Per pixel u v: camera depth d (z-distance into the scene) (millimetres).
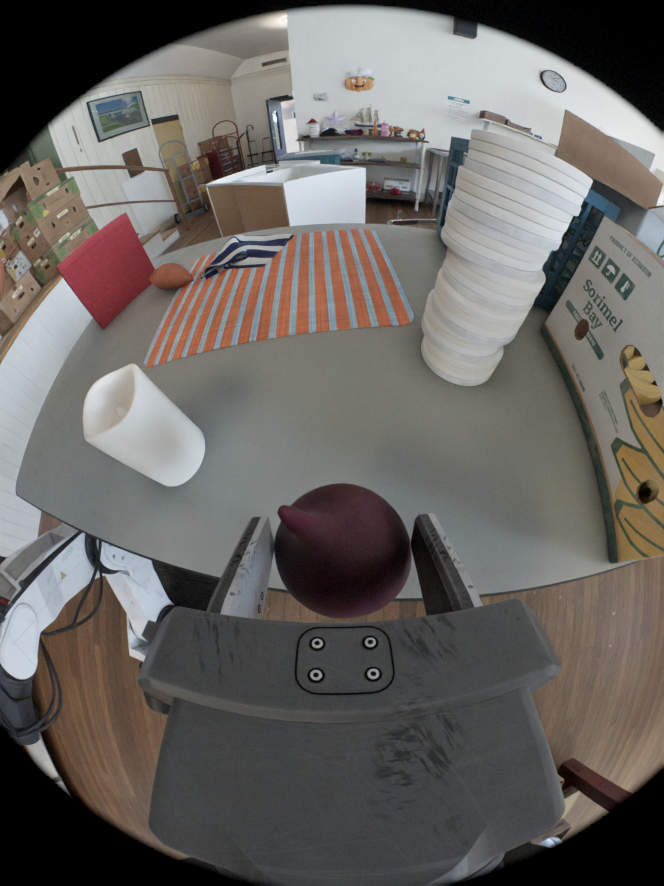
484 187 110
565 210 93
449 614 54
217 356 334
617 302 176
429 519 112
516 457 268
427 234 486
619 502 208
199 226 2376
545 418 287
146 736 503
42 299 724
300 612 838
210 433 286
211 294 398
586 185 69
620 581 772
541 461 265
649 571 754
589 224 216
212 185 1025
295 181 762
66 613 719
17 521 718
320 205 945
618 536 202
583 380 269
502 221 123
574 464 262
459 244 168
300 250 446
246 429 287
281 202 858
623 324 177
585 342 252
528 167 78
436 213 2212
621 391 202
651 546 147
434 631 50
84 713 447
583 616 742
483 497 252
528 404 295
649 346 146
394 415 290
